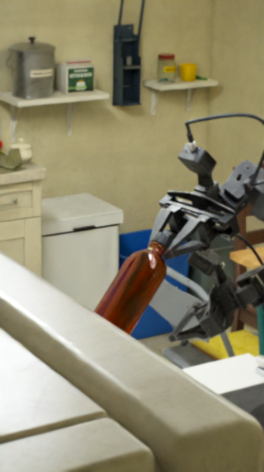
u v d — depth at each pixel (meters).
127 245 5.092
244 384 2.374
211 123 5.194
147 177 5.124
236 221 1.725
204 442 0.537
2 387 0.576
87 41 4.768
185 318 1.890
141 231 5.118
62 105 4.788
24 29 4.598
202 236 1.741
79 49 4.758
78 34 4.736
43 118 4.757
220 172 5.188
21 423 0.539
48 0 4.620
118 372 0.602
